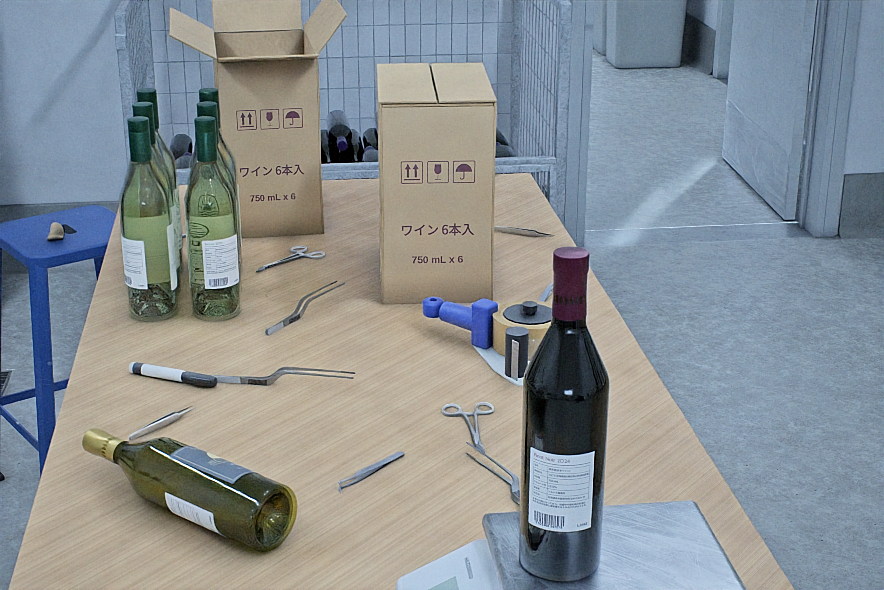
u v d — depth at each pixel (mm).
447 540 1549
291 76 2391
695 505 1400
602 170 5900
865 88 4927
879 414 3771
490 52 4716
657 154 6126
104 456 1659
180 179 3823
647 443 1761
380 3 4610
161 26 4552
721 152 6155
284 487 1659
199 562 1508
